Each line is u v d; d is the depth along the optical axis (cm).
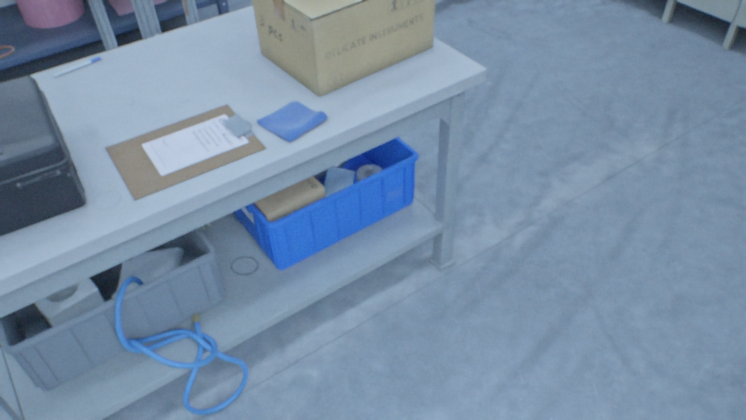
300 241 192.2
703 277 217.0
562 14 362.1
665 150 268.5
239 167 142.1
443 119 177.6
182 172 140.9
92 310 159.0
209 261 173.6
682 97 297.1
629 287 214.8
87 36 305.4
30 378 161.8
